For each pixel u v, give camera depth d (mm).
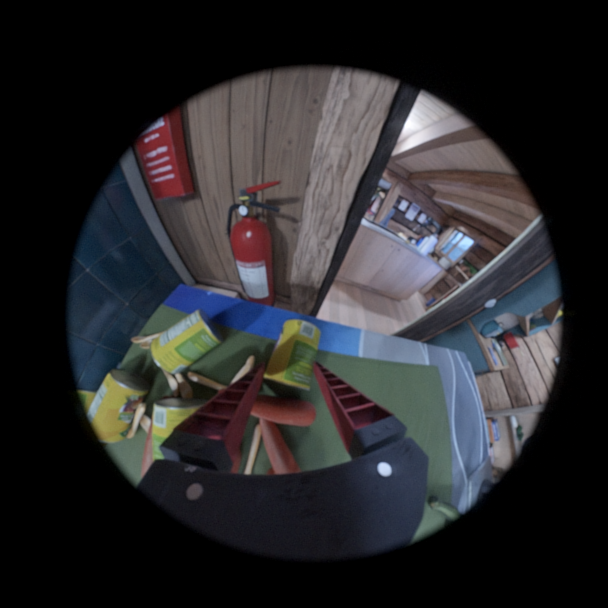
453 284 1763
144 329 154
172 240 400
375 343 291
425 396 227
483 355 448
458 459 118
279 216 353
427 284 2272
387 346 294
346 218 378
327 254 465
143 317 331
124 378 71
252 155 189
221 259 520
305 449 138
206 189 249
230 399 80
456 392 248
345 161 201
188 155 139
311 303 747
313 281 596
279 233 407
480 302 480
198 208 299
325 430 162
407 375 254
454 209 1492
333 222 356
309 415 145
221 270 583
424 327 958
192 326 139
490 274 407
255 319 252
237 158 189
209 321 186
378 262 1422
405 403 211
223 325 224
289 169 229
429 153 590
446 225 1852
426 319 952
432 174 896
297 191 283
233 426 50
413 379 251
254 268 373
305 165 220
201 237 409
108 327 163
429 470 114
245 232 277
